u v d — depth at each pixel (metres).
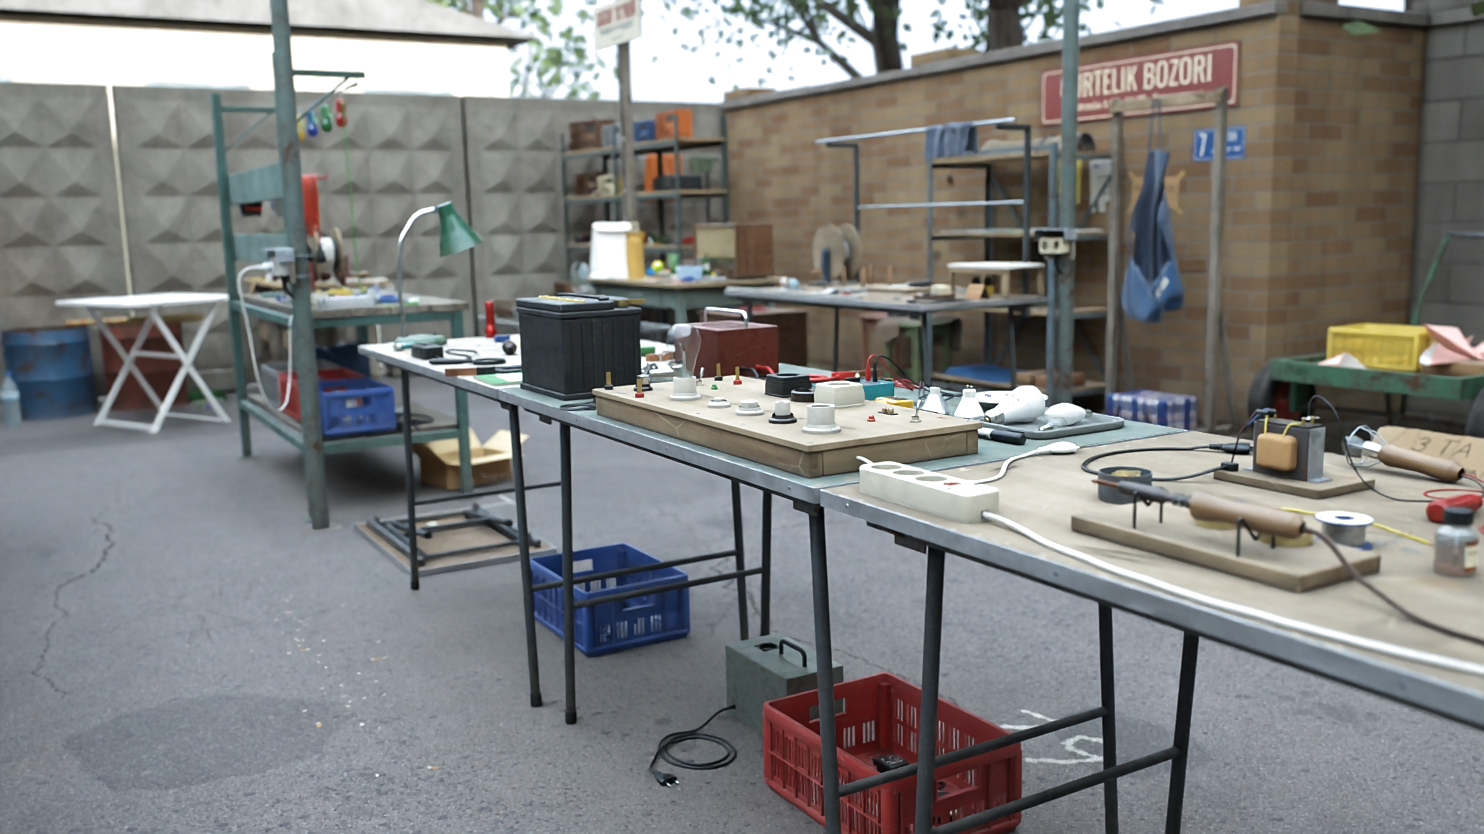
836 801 1.759
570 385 2.409
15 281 7.648
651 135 8.179
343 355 5.903
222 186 5.754
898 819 2.055
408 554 4.009
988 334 7.477
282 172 4.461
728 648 2.706
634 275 6.805
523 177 9.234
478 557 4.013
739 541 3.052
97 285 7.874
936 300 4.706
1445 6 6.123
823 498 1.573
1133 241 6.489
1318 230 5.972
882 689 2.488
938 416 1.835
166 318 7.688
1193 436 1.880
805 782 2.263
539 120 9.235
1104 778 1.793
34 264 7.685
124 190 7.910
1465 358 5.099
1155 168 5.942
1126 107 6.100
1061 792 1.751
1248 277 5.911
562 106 9.326
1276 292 5.870
